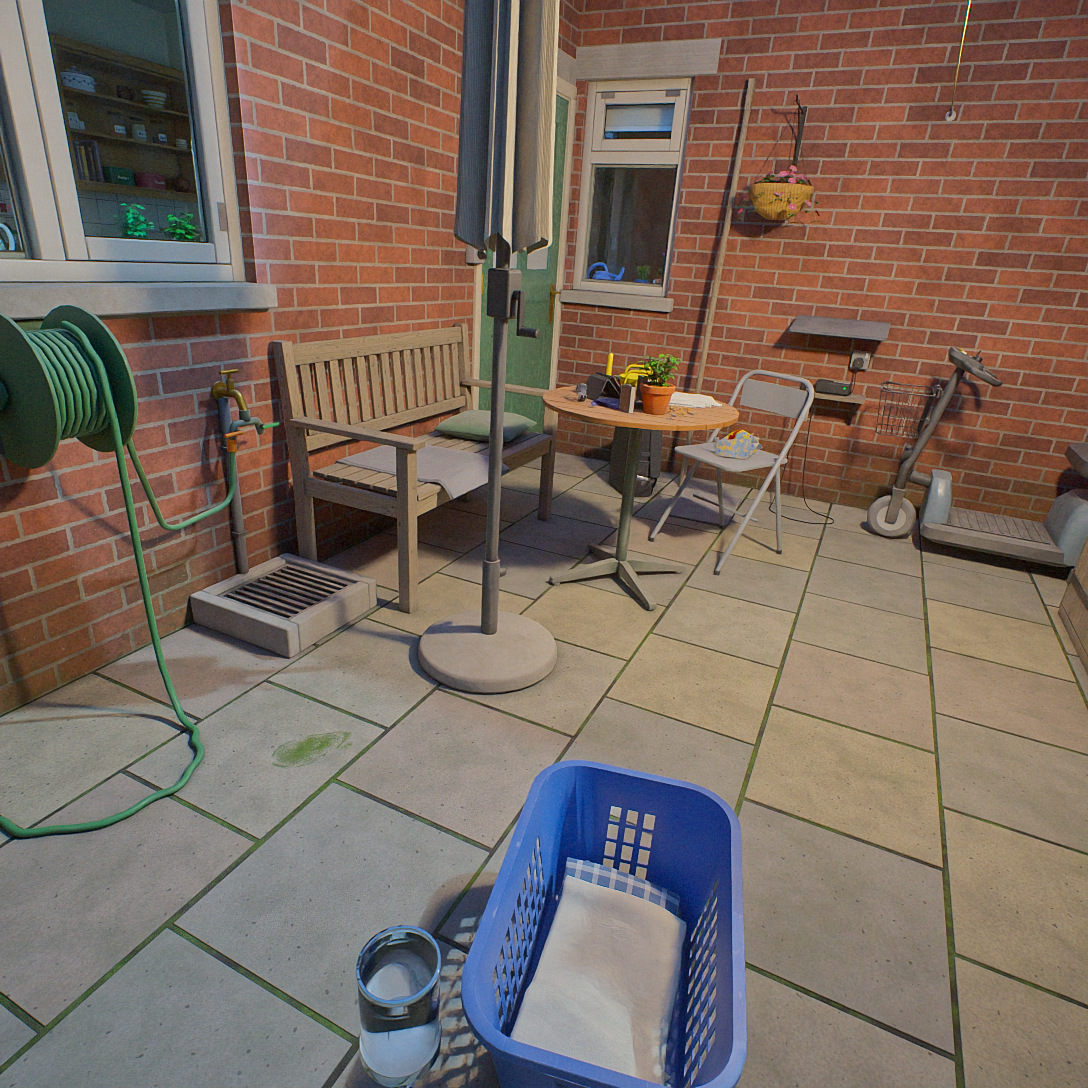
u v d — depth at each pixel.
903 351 3.554
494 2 1.477
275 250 2.267
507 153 1.570
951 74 3.115
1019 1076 1.141
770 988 1.254
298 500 2.508
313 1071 1.083
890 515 3.401
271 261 2.263
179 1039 1.114
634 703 2.039
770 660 2.312
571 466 4.318
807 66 3.337
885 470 3.777
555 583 2.734
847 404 3.751
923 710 2.097
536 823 1.284
